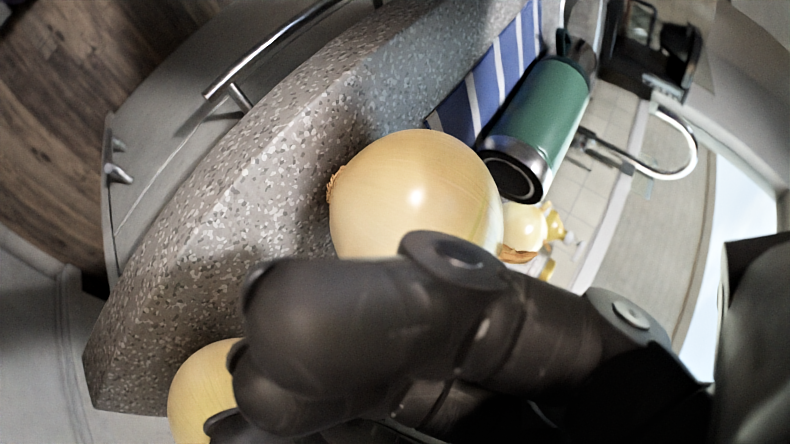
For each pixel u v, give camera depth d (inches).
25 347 10.93
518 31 9.10
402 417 2.68
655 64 24.68
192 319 4.88
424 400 2.59
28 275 16.59
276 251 5.94
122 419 15.76
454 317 2.02
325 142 5.56
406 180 4.44
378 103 6.08
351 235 4.84
